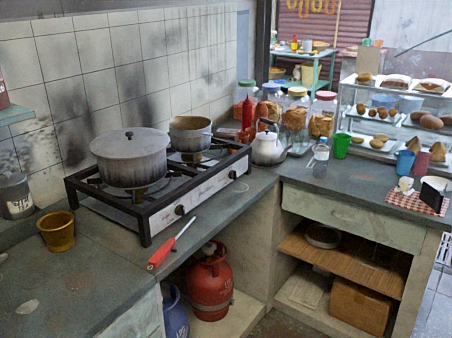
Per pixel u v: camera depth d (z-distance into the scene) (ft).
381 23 16.456
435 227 4.269
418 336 6.101
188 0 5.688
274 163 5.429
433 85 5.060
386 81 5.353
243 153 4.992
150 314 3.595
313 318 6.181
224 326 6.043
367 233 4.898
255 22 7.331
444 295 6.891
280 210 5.796
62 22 4.151
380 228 4.761
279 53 17.260
